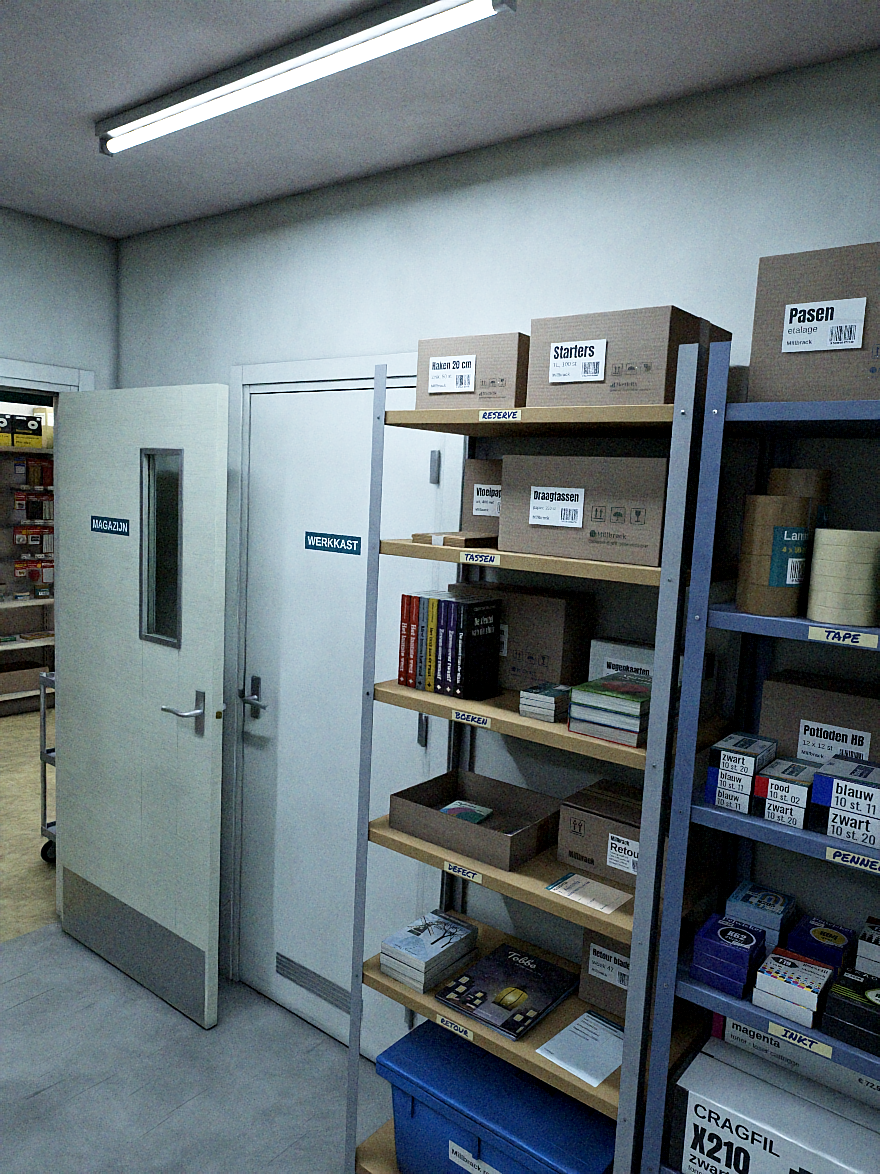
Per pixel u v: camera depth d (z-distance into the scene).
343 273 2.482
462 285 2.224
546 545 1.698
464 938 2.072
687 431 1.452
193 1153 2.243
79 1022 2.751
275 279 2.662
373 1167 2.078
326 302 2.532
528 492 1.716
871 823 1.346
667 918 1.533
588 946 1.945
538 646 1.943
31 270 2.940
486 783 2.151
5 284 2.878
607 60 1.692
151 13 1.599
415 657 1.959
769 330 1.392
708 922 1.574
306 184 2.488
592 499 1.627
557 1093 1.939
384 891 2.544
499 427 1.815
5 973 2.996
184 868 2.754
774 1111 1.503
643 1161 1.595
